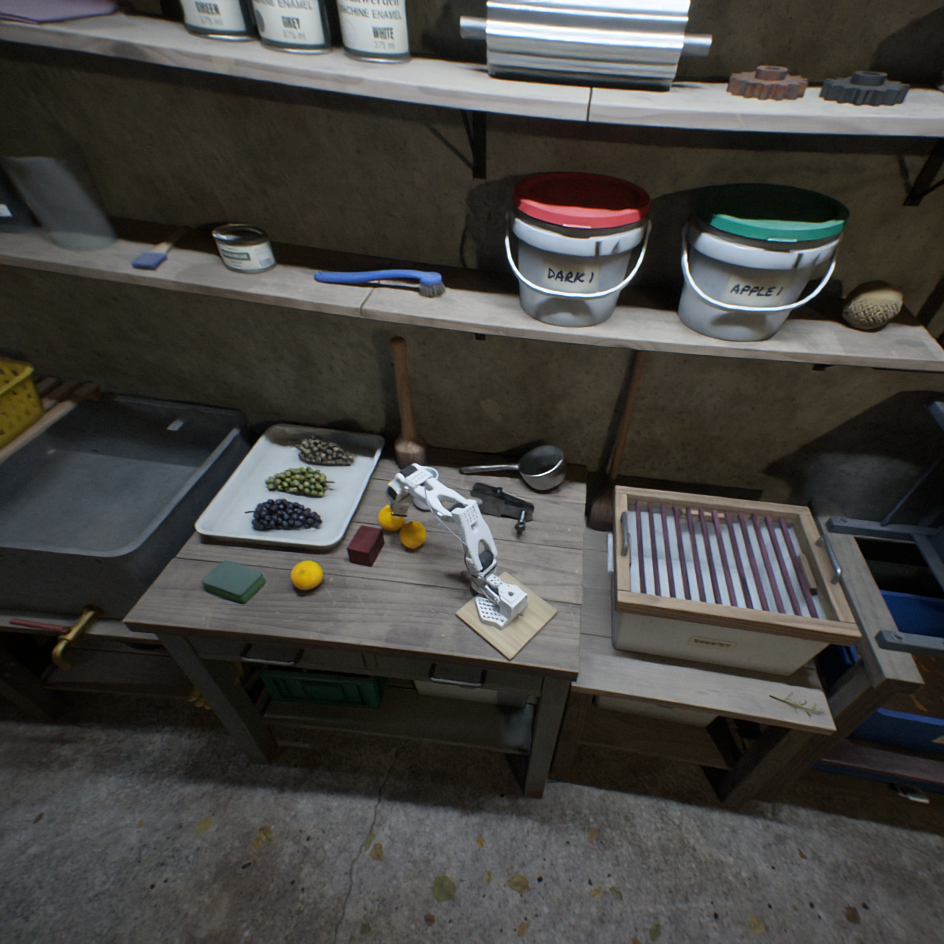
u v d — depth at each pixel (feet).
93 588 4.073
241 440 4.796
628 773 5.611
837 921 4.954
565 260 3.026
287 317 4.319
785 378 4.201
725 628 3.822
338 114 3.370
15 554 3.828
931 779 4.684
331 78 2.601
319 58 2.764
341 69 2.635
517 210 3.106
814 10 2.874
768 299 3.083
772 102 2.645
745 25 2.927
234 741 5.651
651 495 4.507
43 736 5.656
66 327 4.655
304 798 5.315
